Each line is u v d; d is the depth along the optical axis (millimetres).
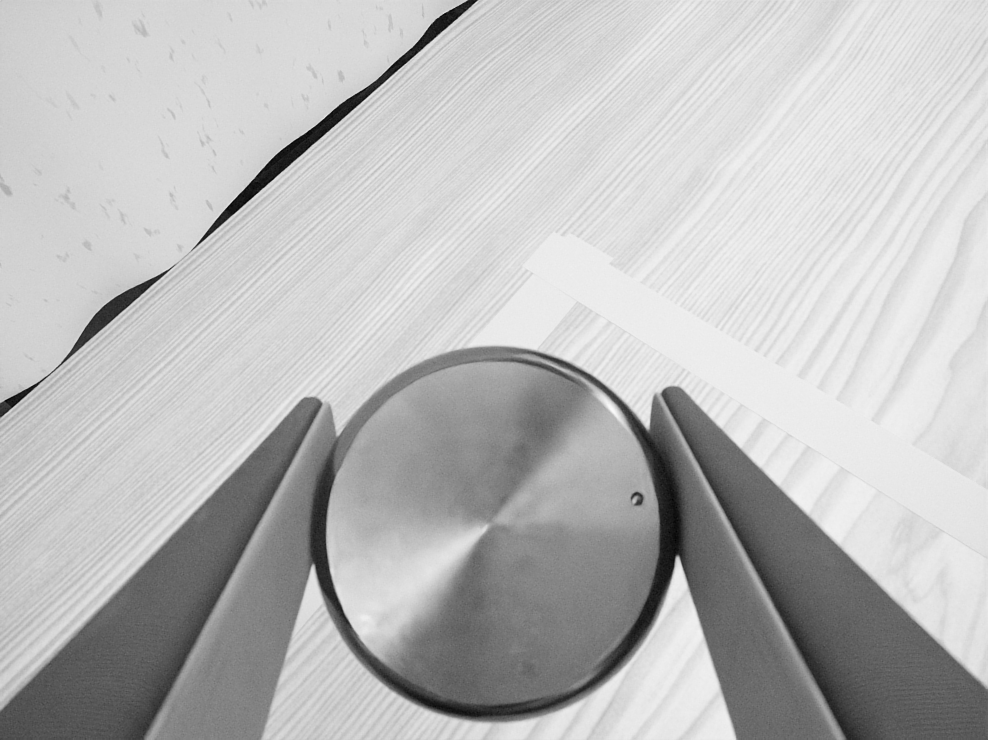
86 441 360
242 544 67
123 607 57
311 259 405
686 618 303
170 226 392
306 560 82
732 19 479
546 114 448
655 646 299
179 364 378
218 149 401
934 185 403
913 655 50
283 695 298
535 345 370
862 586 57
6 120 296
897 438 334
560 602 78
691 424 85
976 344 355
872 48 458
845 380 350
